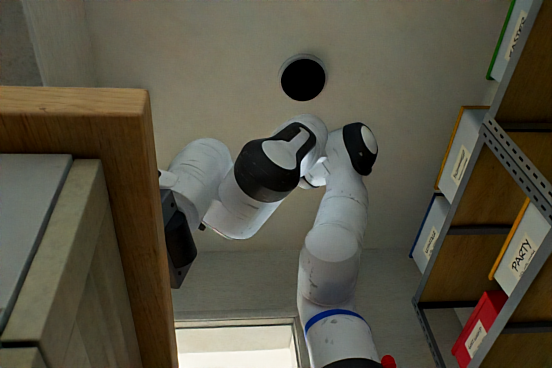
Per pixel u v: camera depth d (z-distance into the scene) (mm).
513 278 1437
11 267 240
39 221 267
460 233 1750
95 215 304
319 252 801
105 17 1835
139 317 442
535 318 1423
